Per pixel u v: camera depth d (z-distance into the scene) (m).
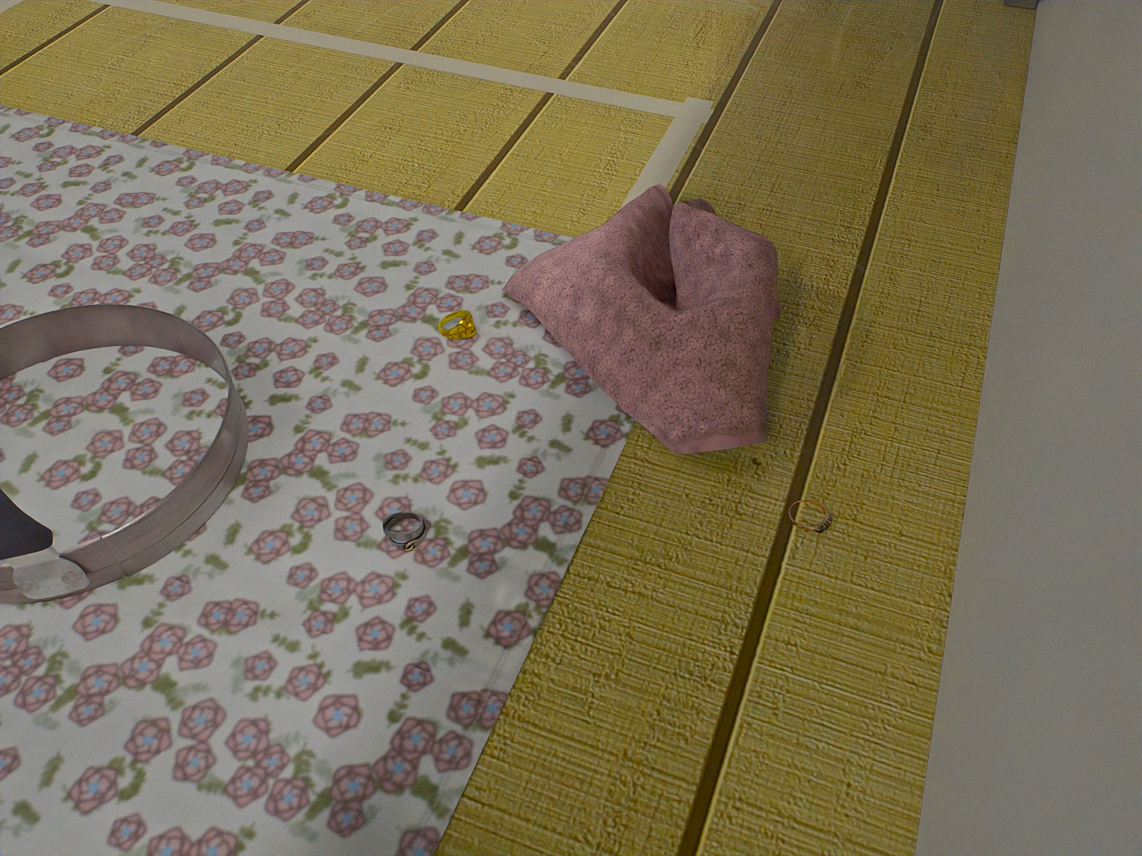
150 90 0.744
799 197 0.644
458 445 0.496
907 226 0.622
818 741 0.390
